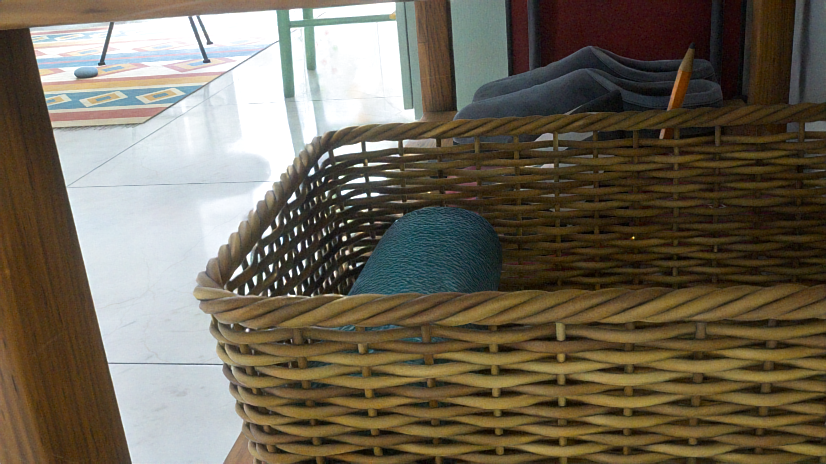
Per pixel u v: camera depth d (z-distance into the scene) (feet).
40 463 0.735
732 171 1.637
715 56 3.771
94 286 3.608
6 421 0.722
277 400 1.050
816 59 3.168
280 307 0.983
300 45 9.275
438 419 1.038
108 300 3.463
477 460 1.054
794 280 1.673
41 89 0.737
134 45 10.292
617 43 3.878
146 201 4.630
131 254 3.917
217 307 1.000
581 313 0.933
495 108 2.818
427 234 1.544
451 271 1.415
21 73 0.710
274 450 1.101
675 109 1.620
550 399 1.010
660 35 3.836
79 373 0.787
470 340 0.972
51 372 0.744
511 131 1.665
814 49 3.190
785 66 3.288
